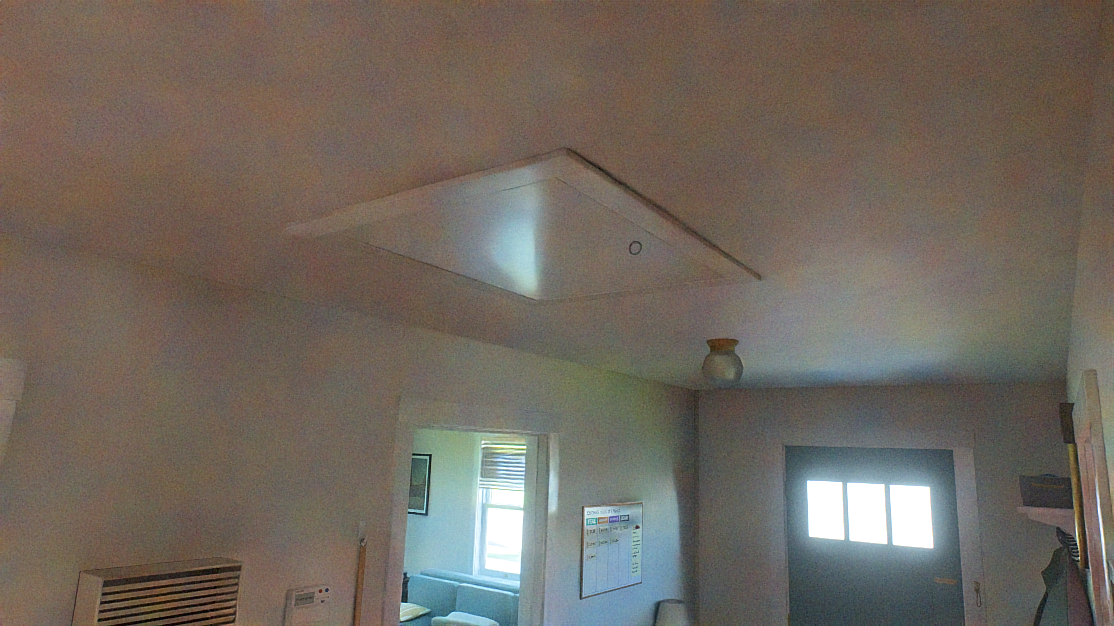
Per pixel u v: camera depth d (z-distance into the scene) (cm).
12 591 157.1
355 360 240.4
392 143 106.3
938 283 174.8
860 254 153.2
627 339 276.3
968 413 373.7
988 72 81.2
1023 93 85.4
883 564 384.6
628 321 239.4
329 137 105.1
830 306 204.9
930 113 91.1
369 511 240.0
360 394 240.9
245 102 95.2
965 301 192.5
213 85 91.0
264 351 212.6
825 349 282.2
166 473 186.3
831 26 73.8
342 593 228.4
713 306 210.9
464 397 283.7
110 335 177.9
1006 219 128.5
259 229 151.8
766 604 416.3
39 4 75.2
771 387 434.1
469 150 107.7
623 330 256.9
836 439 407.9
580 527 344.3
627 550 376.9
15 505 158.8
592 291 192.3
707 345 283.5
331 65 85.1
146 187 129.0
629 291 189.8
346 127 101.5
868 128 95.8
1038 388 357.7
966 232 136.4
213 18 76.5
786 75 83.5
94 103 97.2
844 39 76.0
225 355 202.4
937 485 376.4
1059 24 72.0
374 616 238.1
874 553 388.2
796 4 70.5
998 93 85.7
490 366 298.5
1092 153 93.3
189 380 193.3
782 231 139.9
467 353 287.3
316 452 224.7
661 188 120.0
